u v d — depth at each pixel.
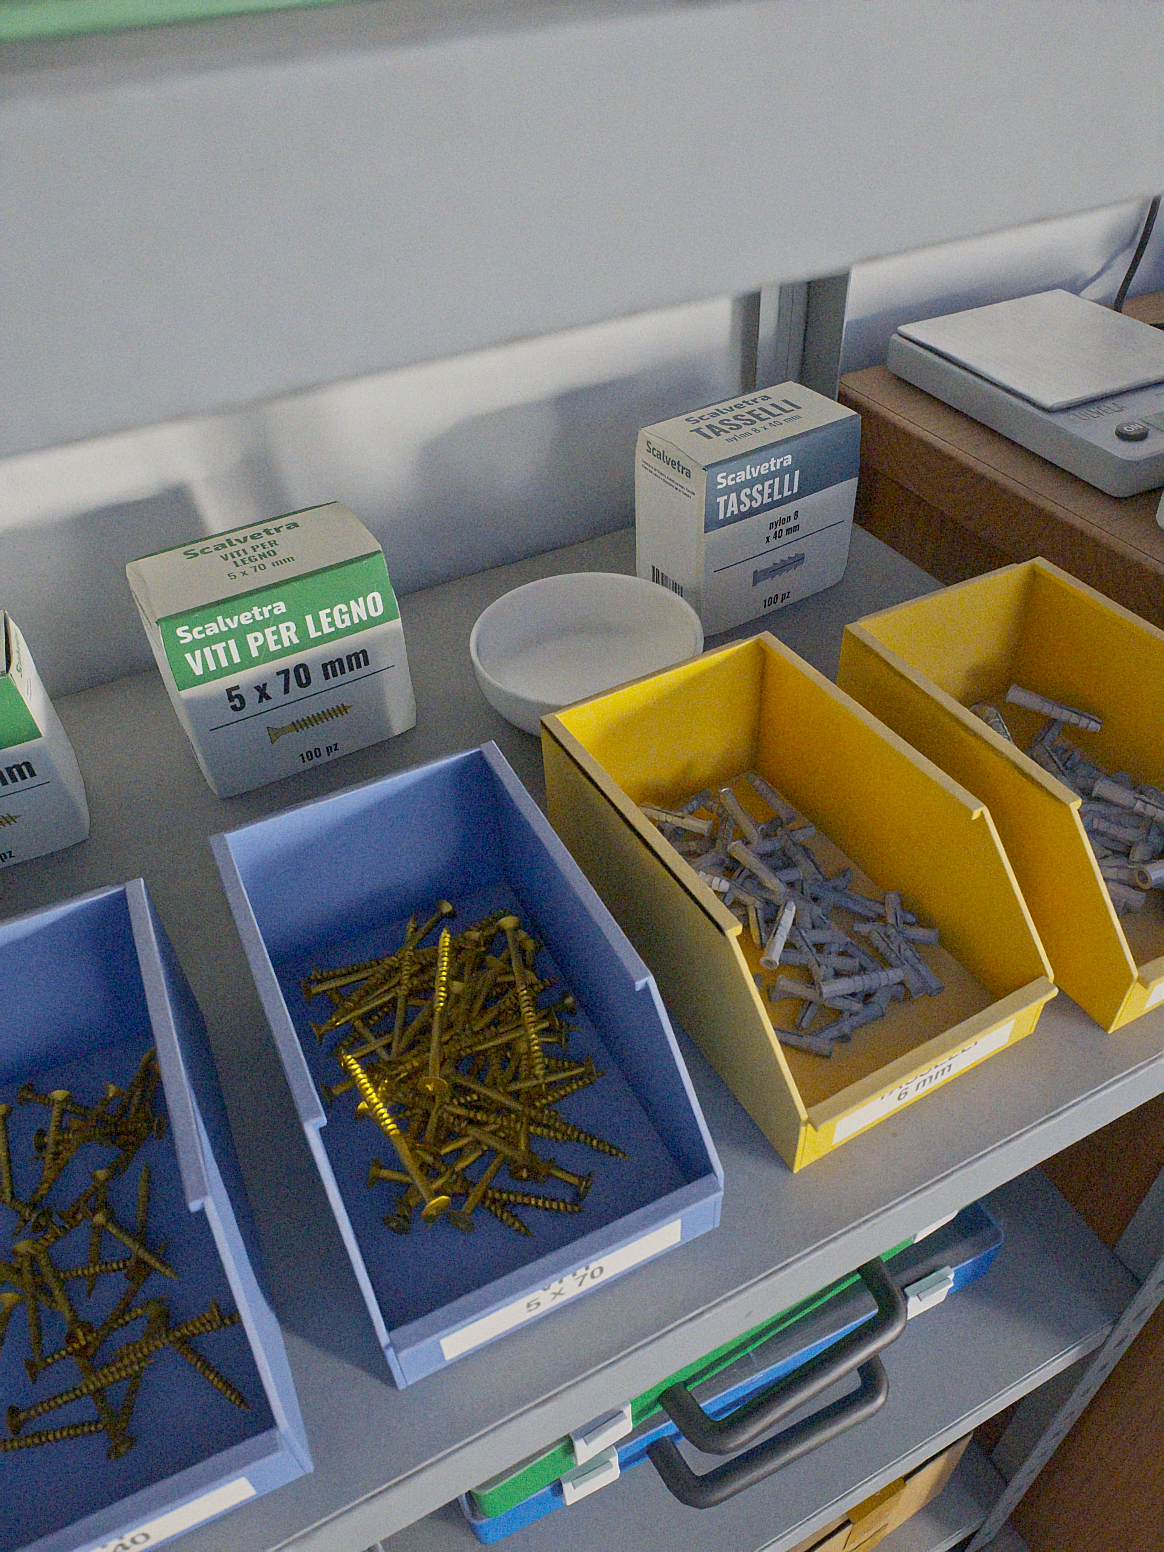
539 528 0.659
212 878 0.465
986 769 0.401
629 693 0.429
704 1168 0.331
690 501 0.532
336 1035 0.400
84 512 0.534
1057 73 0.131
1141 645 0.449
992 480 0.575
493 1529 0.555
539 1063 0.360
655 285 0.124
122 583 0.563
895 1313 0.558
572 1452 0.521
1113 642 0.461
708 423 0.551
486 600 0.615
